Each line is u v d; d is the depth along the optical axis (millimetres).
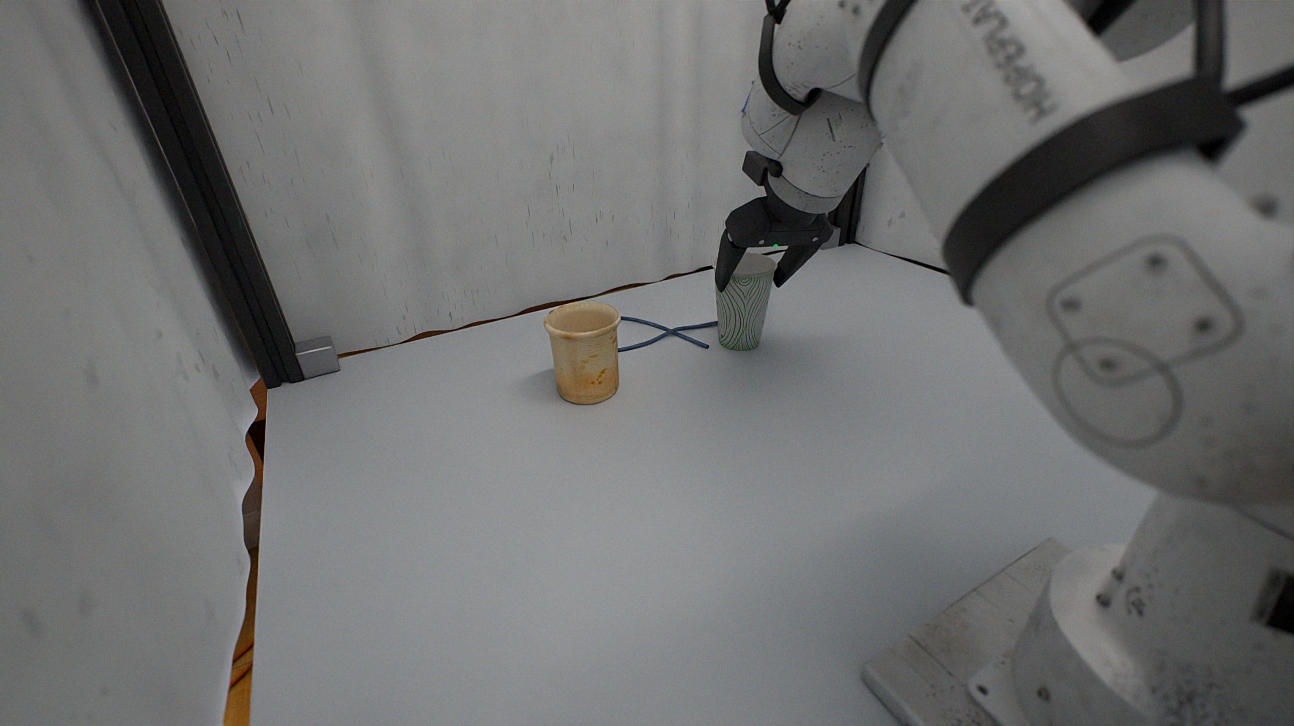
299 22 583
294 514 493
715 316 815
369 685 360
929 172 218
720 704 343
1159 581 251
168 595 319
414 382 679
